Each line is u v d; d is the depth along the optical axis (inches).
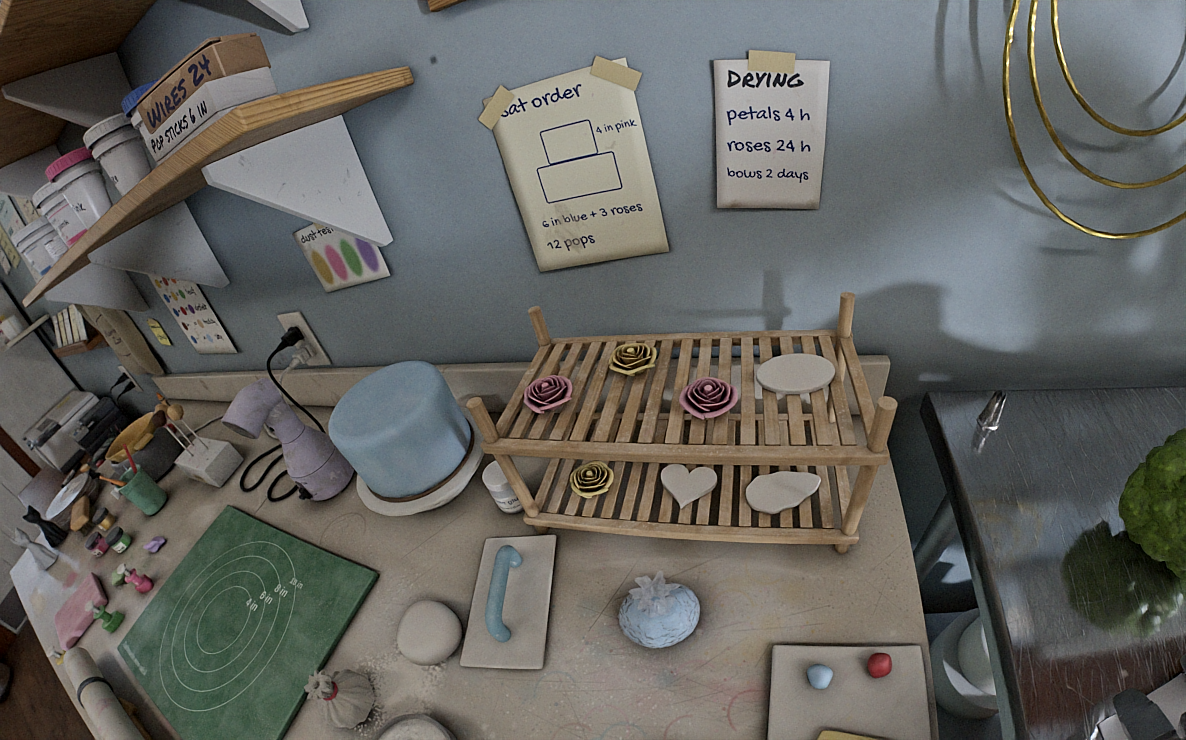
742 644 13.82
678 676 13.42
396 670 14.89
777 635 13.77
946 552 27.83
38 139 17.74
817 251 16.86
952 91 11.58
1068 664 8.47
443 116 16.43
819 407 13.75
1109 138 10.23
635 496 18.32
